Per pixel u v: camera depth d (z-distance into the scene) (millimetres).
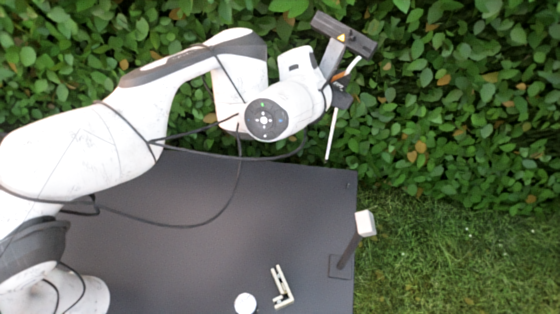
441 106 1266
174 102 1362
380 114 1278
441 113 1303
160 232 1123
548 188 1659
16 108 1597
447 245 1813
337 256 1071
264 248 1096
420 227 1827
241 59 621
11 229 452
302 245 1098
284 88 609
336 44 690
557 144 1371
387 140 1418
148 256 1091
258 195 1171
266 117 591
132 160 508
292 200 1162
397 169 1515
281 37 1048
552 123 1265
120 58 1209
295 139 1424
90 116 486
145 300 1037
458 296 1704
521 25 958
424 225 1841
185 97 1410
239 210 1150
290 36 1107
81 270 1077
